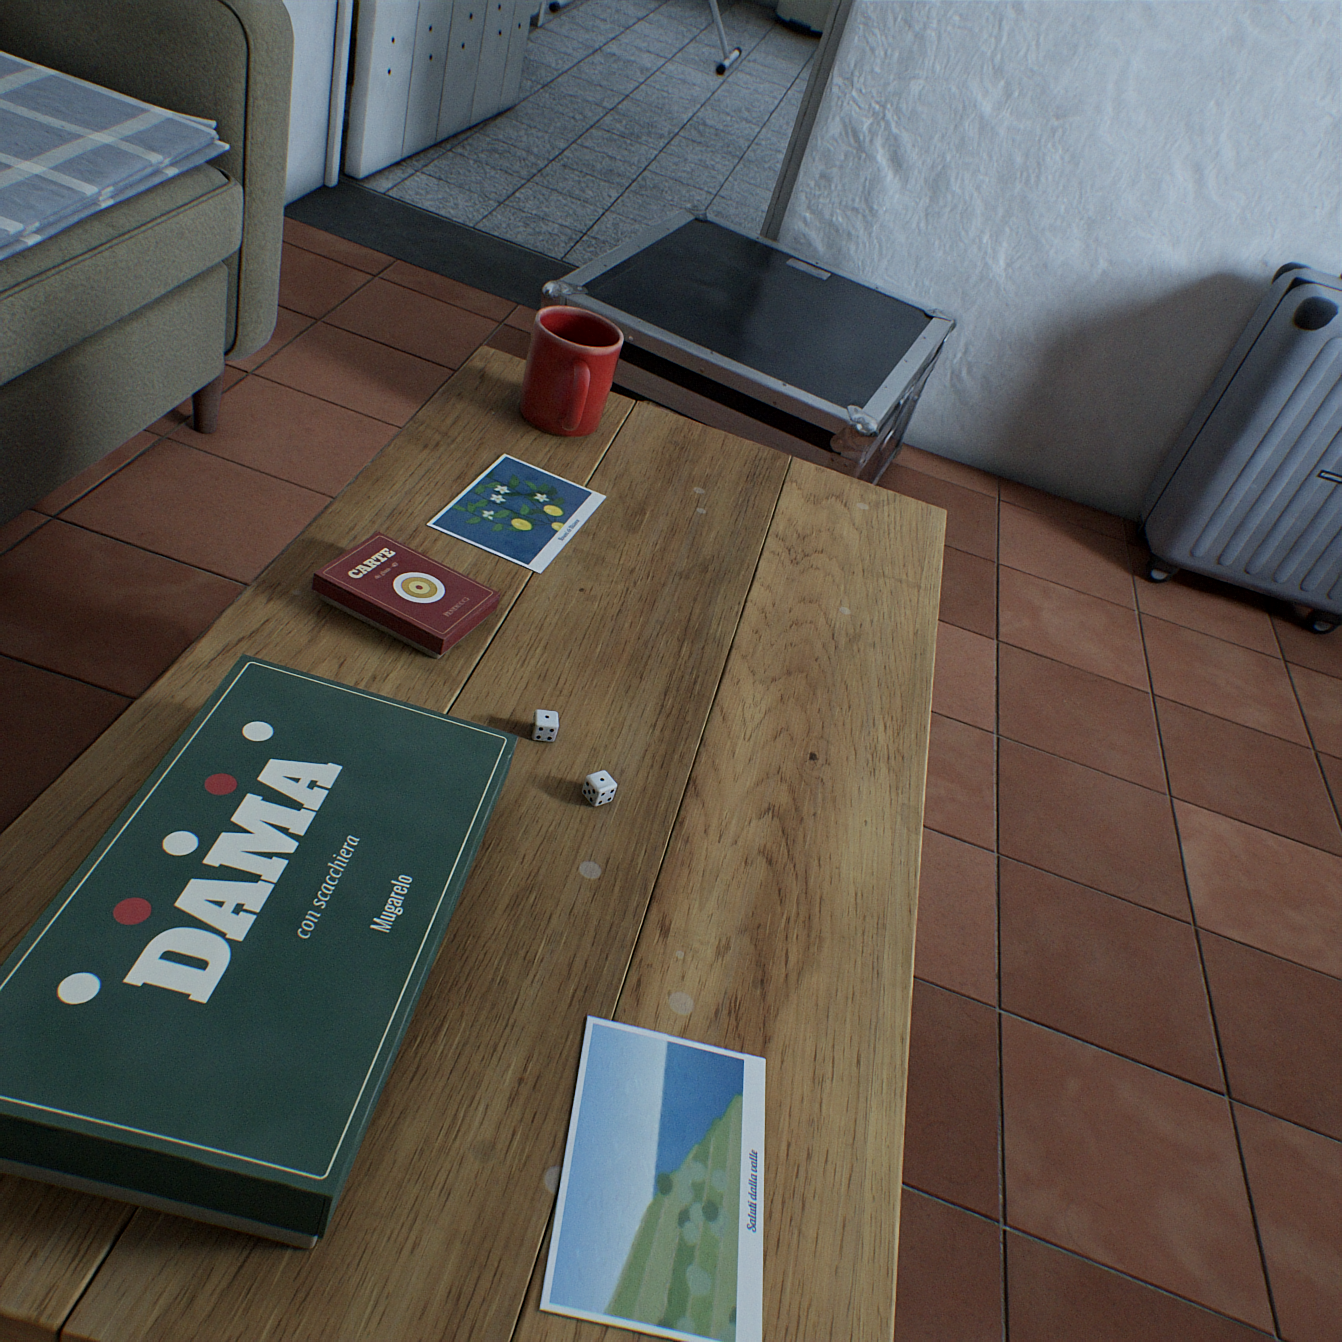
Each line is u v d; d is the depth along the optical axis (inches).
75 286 50.67
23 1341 20.86
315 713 29.30
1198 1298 47.54
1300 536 86.40
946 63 84.47
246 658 30.13
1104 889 63.56
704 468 47.95
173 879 24.81
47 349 50.28
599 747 33.93
